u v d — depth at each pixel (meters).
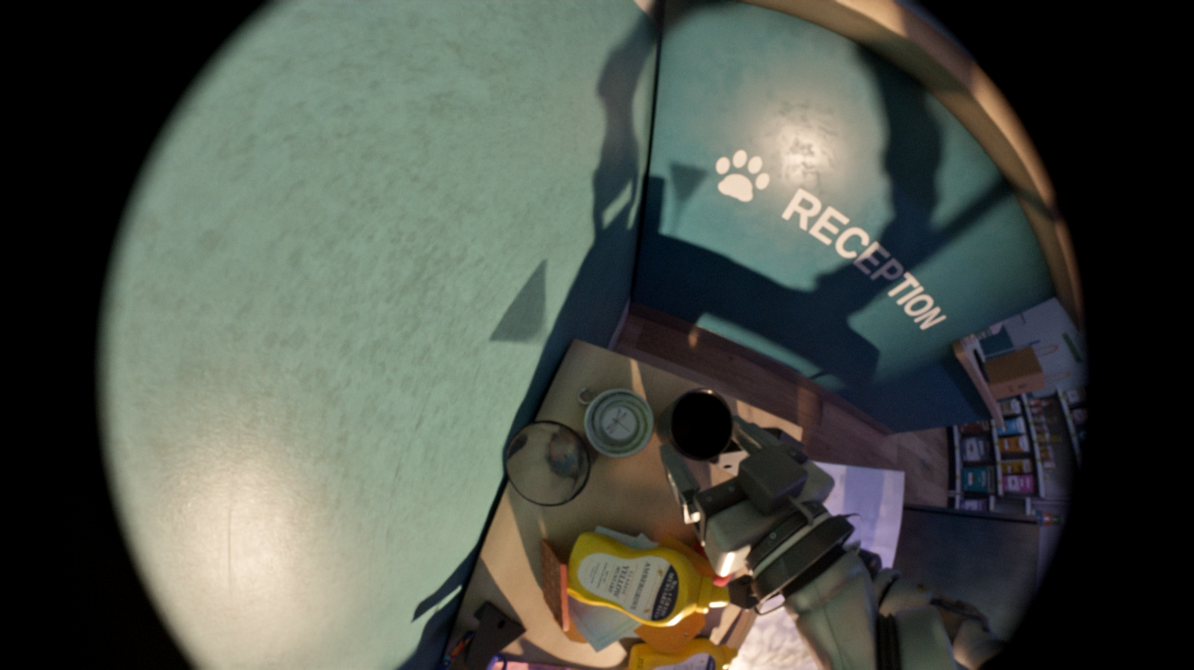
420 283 0.086
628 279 0.707
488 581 0.218
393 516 0.095
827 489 0.068
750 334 0.725
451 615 0.186
